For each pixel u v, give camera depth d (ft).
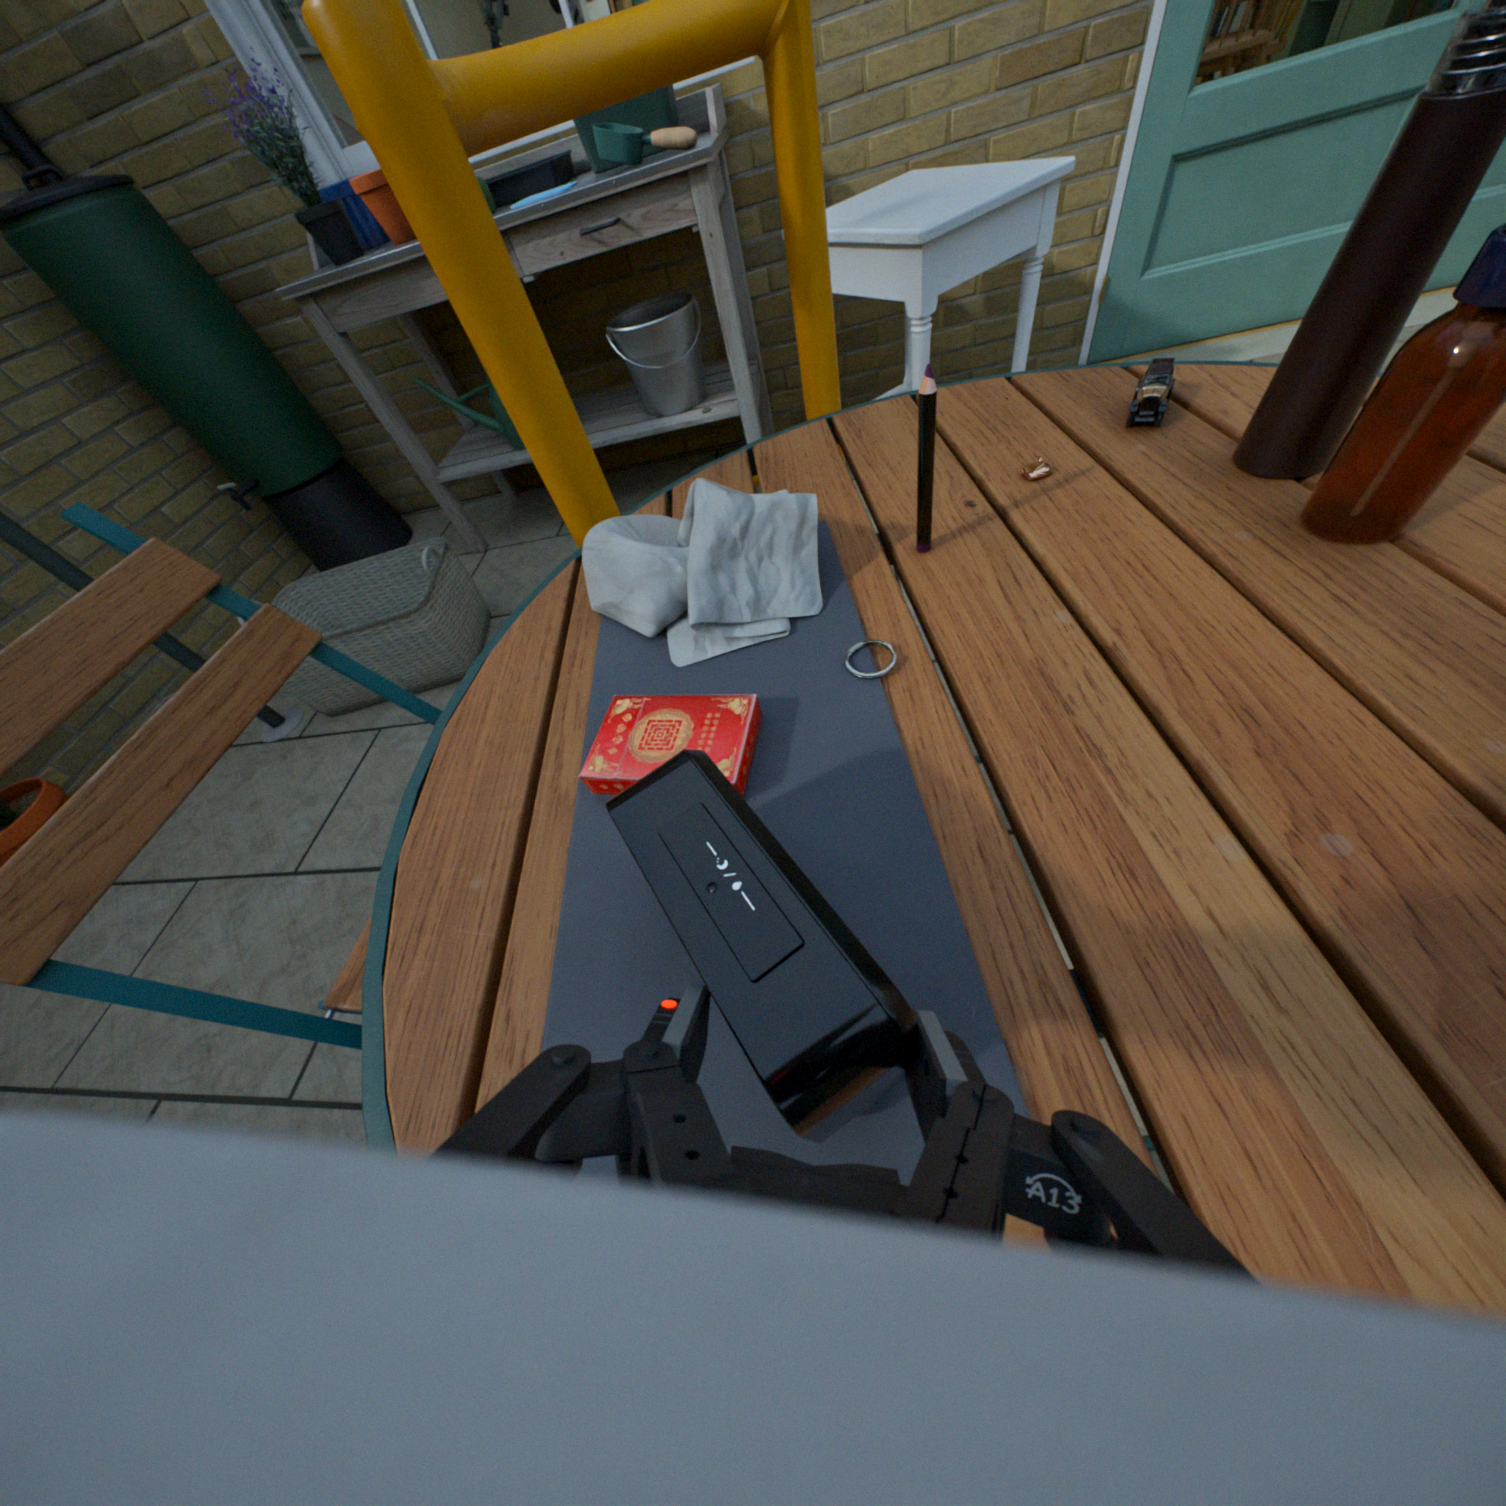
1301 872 0.692
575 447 2.318
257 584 7.329
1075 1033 0.642
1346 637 0.880
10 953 1.430
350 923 3.946
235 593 2.092
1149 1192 0.320
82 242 4.895
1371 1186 0.519
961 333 6.317
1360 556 0.972
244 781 5.249
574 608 1.433
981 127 5.068
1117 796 0.804
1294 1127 0.555
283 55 5.171
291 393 6.366
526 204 4.512
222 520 6.996
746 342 6.250
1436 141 0.783
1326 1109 0.557
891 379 6.723
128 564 1.841
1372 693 0.817
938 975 0.704
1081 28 4.606
